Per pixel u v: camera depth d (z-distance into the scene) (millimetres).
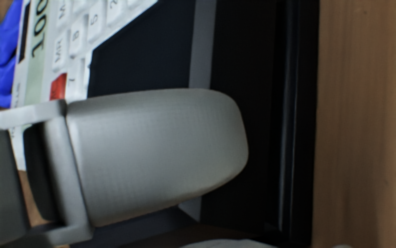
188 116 165
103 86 292
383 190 220
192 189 167
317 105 253
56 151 163
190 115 165
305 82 253
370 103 232
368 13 242
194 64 240
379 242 217
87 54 375
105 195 162
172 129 164
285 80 254
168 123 164
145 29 272
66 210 164
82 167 161
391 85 227
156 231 244
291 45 257
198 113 166
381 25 236
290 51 256
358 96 237
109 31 368
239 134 170
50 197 175
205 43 241
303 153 247
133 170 162
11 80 518
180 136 164
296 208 241
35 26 445
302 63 254
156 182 163
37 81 424
